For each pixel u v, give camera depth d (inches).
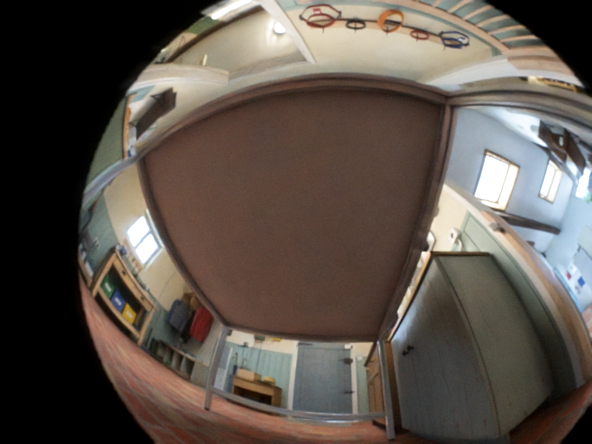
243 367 79.28
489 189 110.53
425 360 25.12
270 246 24.03
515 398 7.93
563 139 18.89
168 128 8.45
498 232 24.03
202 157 14.13
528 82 25.86
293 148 15.84
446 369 18.41
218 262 25.65
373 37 19.26
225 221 20.64
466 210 35.94
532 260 16.66
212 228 21.10
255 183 17.84
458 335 17.64
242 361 79.17
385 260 26.76
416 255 24.78
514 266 21.32
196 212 18.92
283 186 18.54
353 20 10.84
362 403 72.83
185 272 26.47
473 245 33.36
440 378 19.21
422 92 11.11
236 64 32.52
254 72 31.67
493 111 51.80
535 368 9.73
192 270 26.89
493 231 23.87
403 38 17.83
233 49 24.18
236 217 20.46
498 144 76.44
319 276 28.45
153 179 13.00
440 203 48.41
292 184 18.51
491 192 112.10
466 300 19.56
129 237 40.83
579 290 75.93
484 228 29.52
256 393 67.23
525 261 18.52
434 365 21.83
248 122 12.99
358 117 14.20
